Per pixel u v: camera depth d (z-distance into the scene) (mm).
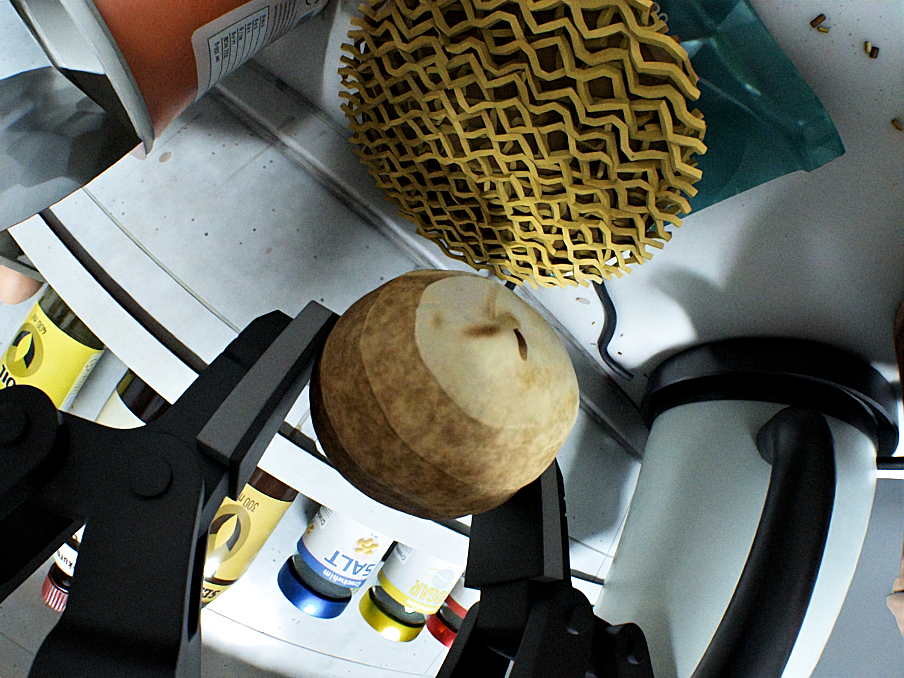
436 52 62
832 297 80
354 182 173
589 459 240
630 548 136
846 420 80
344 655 234
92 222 114
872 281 62
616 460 255
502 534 57
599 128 59
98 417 133
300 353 50
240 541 157
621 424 248
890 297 58
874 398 71
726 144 65
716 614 76
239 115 151
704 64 55
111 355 194
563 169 72
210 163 146
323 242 172
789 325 105
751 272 103
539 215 90
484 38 55
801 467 55
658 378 180
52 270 98
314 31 116
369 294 53
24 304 154
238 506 160
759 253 94
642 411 210
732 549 88
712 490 111
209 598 145
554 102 58
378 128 92
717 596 81
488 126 73
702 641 72
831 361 89
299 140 161
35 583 114
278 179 163
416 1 54
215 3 53
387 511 161
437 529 172
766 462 97
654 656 81
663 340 172
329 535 186
